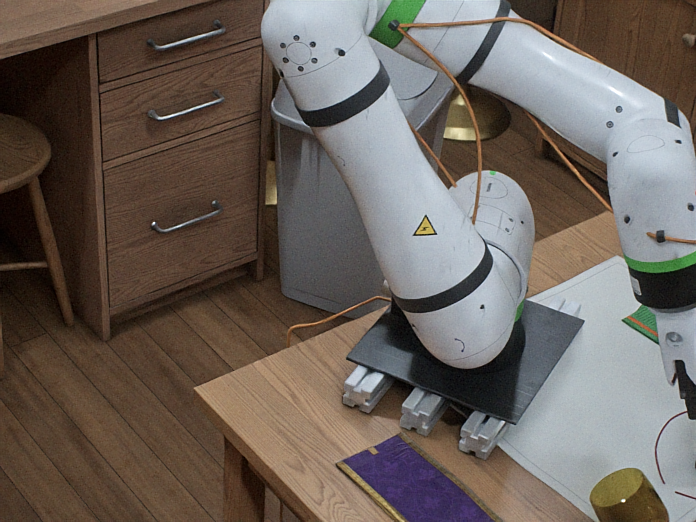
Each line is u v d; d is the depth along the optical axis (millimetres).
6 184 3033
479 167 1819
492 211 1881
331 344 2120
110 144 3118
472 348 1771
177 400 3272
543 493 1908
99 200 3179
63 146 3220
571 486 1920
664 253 1704
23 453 3114
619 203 1703
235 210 3451
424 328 1773
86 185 3188
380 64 1652
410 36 1738
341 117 1626
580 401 2053
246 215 3482
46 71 3160
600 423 2019
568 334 2094
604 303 2232
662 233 1682
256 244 3557
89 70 2983
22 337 3410
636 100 1782
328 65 1598
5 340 3399
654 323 2193
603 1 3742
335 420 1995
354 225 3349
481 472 1932
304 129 3216
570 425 2013
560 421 2018
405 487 1898
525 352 2057
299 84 1617
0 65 3363
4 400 3239
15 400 3241
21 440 3144
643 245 1709
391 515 1860
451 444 1971
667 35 3604
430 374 2009
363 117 1632
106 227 3234
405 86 3203
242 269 3631
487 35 1744
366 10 1667
